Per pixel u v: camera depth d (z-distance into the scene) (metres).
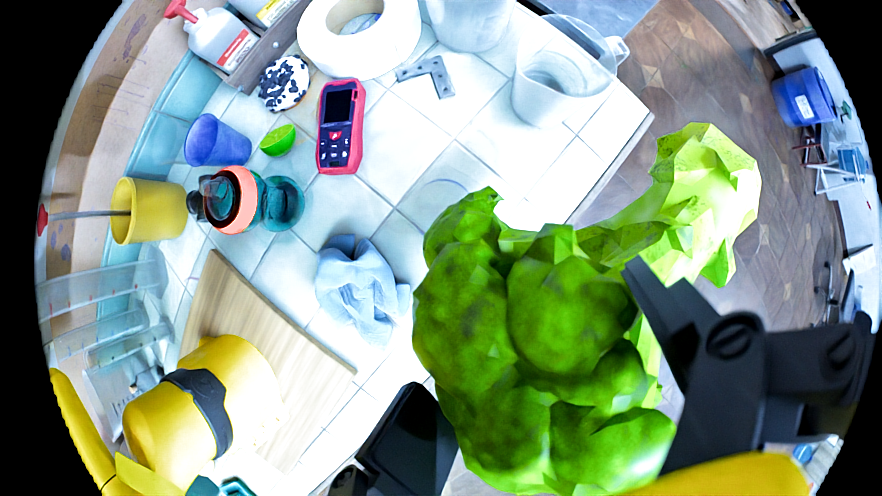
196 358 0.294
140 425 0.143
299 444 0.380
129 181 0.230
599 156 0.350
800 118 0.916
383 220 0.360
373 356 0.379
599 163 0.351
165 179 0.352
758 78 1.087
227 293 0.355
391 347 0.377
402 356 0.379
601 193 1.198
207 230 0.361
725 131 1.149
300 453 0.382
